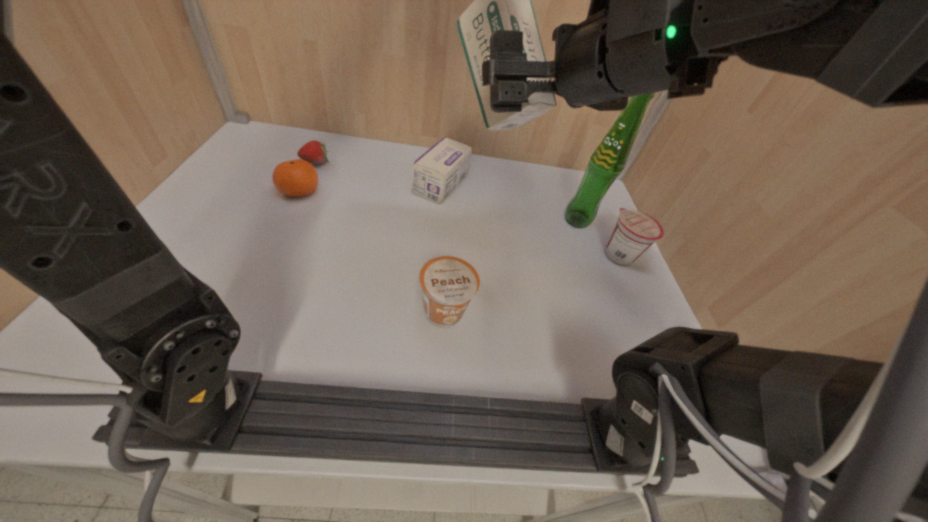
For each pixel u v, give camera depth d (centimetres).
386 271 47.7
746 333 42.9
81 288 15.5
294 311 41.2
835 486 6.2
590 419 34.2
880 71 12.2
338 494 82.2
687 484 34.9
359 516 97.9
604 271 54.7
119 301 17.1
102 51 41.5
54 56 36.5
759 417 19.6
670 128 61.6
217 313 22.4
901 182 30.2
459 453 30.8
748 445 38.8
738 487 35.5
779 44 14.5
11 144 11.7
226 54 59.6
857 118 33.9
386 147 69.7
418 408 33.4
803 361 19.7
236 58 60.1
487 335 43.2
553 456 31.9
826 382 17.5
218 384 24.3
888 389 5.6
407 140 71.2
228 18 55.7
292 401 31.7
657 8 18.1
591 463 32.0
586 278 53.0
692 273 52.7
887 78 12.1
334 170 61.6
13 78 11.1
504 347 42.4
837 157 35.2
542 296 49.1
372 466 31.7
